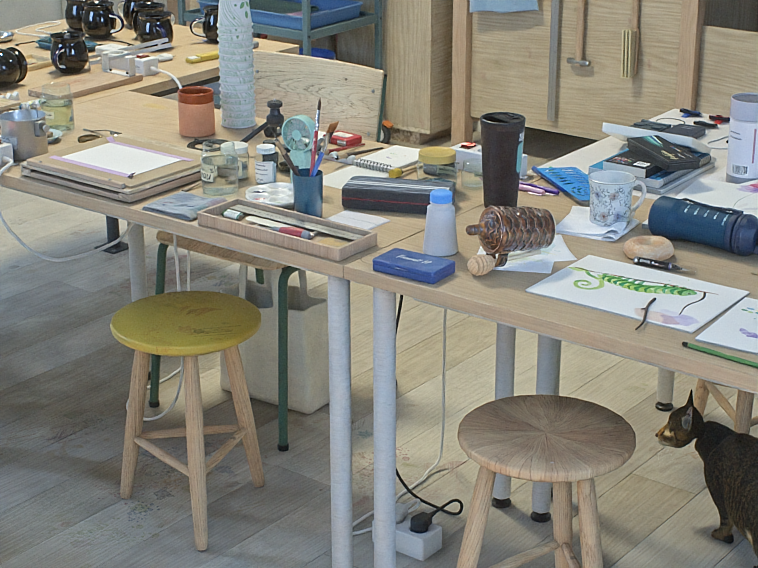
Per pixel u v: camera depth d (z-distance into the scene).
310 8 6.026
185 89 3.452
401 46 5.952
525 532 3.284
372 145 3.365
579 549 3.218
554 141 6.118
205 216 2.852
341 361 2.785
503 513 3.360
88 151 3.204
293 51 4.300
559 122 5.695
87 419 3.798
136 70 3.976
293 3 6.021
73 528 3.305
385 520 2.827
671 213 2.744
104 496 3.435
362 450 3.640
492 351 4.181
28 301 4.532
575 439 2.697
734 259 2.688
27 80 3.933
